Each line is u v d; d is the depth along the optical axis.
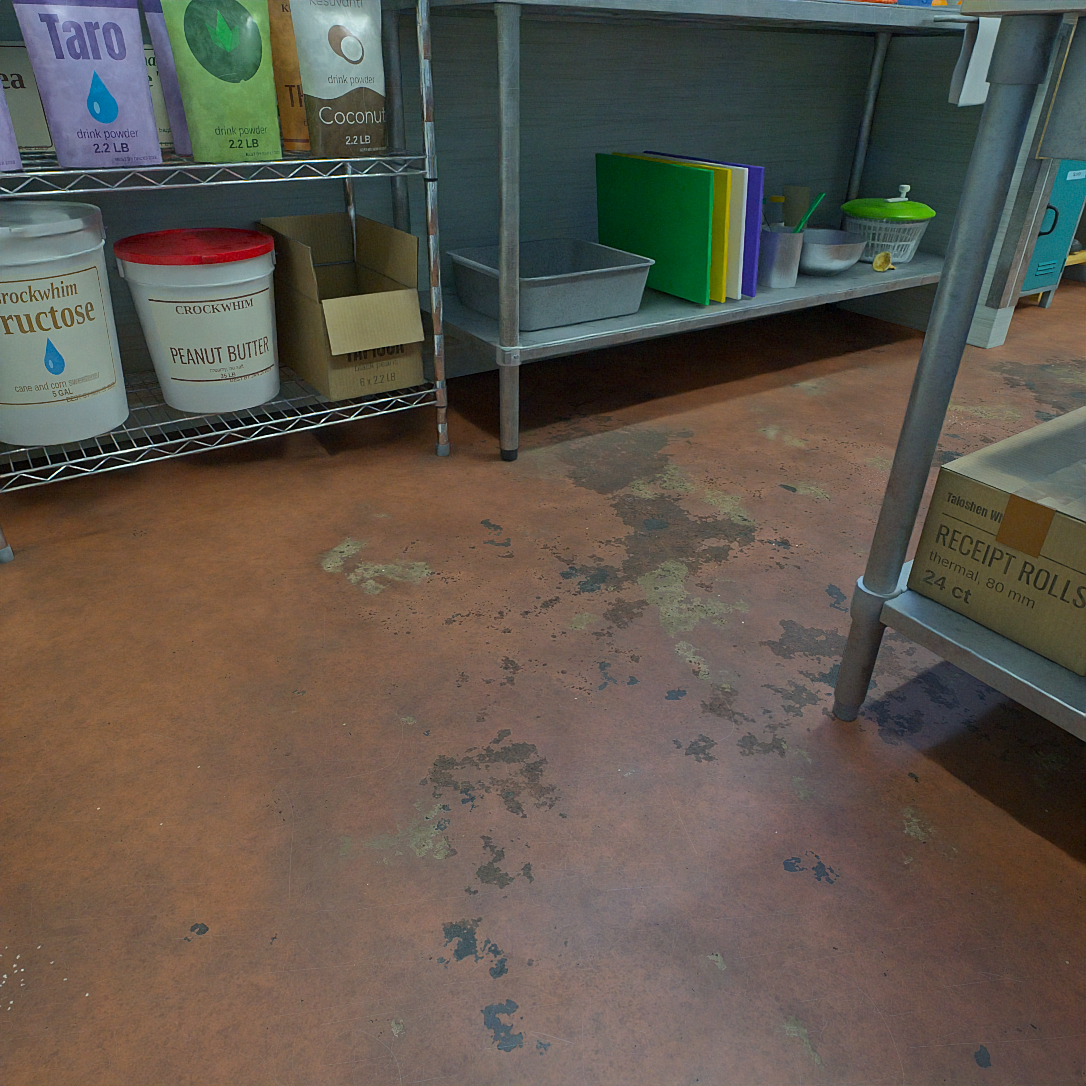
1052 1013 0.796
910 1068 0.750
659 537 1.576
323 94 1.446
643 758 1.076
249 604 1.360
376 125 1.520
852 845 0.962
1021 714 1.163
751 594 1.413
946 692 1.201
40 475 1.755
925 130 2.639
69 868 0.916
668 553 1.525
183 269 1.486
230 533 1.559
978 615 0.983
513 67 1.467
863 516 1.664
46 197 1.650
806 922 0.875
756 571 1.477
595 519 1.633
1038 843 0.970
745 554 1.527
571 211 2.337
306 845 0.948
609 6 1.481
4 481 1.727
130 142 1.313
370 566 1.467
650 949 0.845
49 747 1.073
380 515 1.630
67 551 1.492
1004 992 0.813
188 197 1.789
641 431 2.024
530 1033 0.770
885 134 2.752
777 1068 0.747
